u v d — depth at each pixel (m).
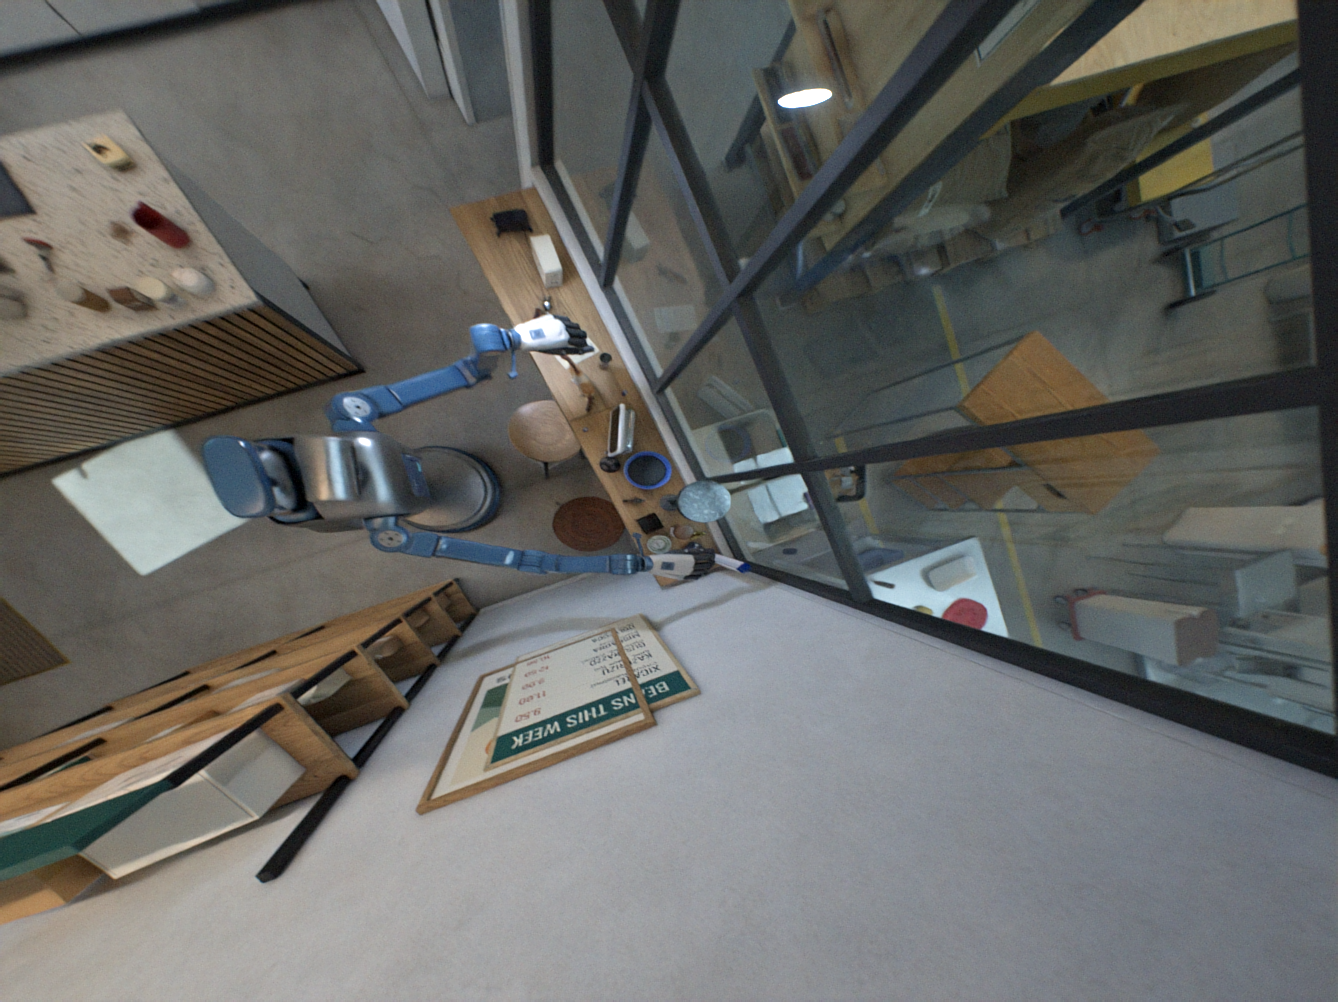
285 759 0.976
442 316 2.305
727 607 1.359
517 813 0.729
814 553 2.962
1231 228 2.922
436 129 2.127
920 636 0.856
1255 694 3.995
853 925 0.415
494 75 2.116
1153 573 3.480
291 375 2.045
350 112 2.061
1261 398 0.322
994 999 0.336
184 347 1.585
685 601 1.556
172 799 0.816
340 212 2.139
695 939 0.448
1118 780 0.466
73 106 1.907
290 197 2.095
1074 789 0.472
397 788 0.934
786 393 0.887
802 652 0.943
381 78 2.051
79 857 0.832
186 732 0.946
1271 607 3.779
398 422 2.383
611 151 2.262
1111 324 2.937
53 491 2.203
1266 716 0.457
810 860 0.490
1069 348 2.927
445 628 2.118
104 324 1.391
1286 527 2.858
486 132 2.161
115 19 1.777
